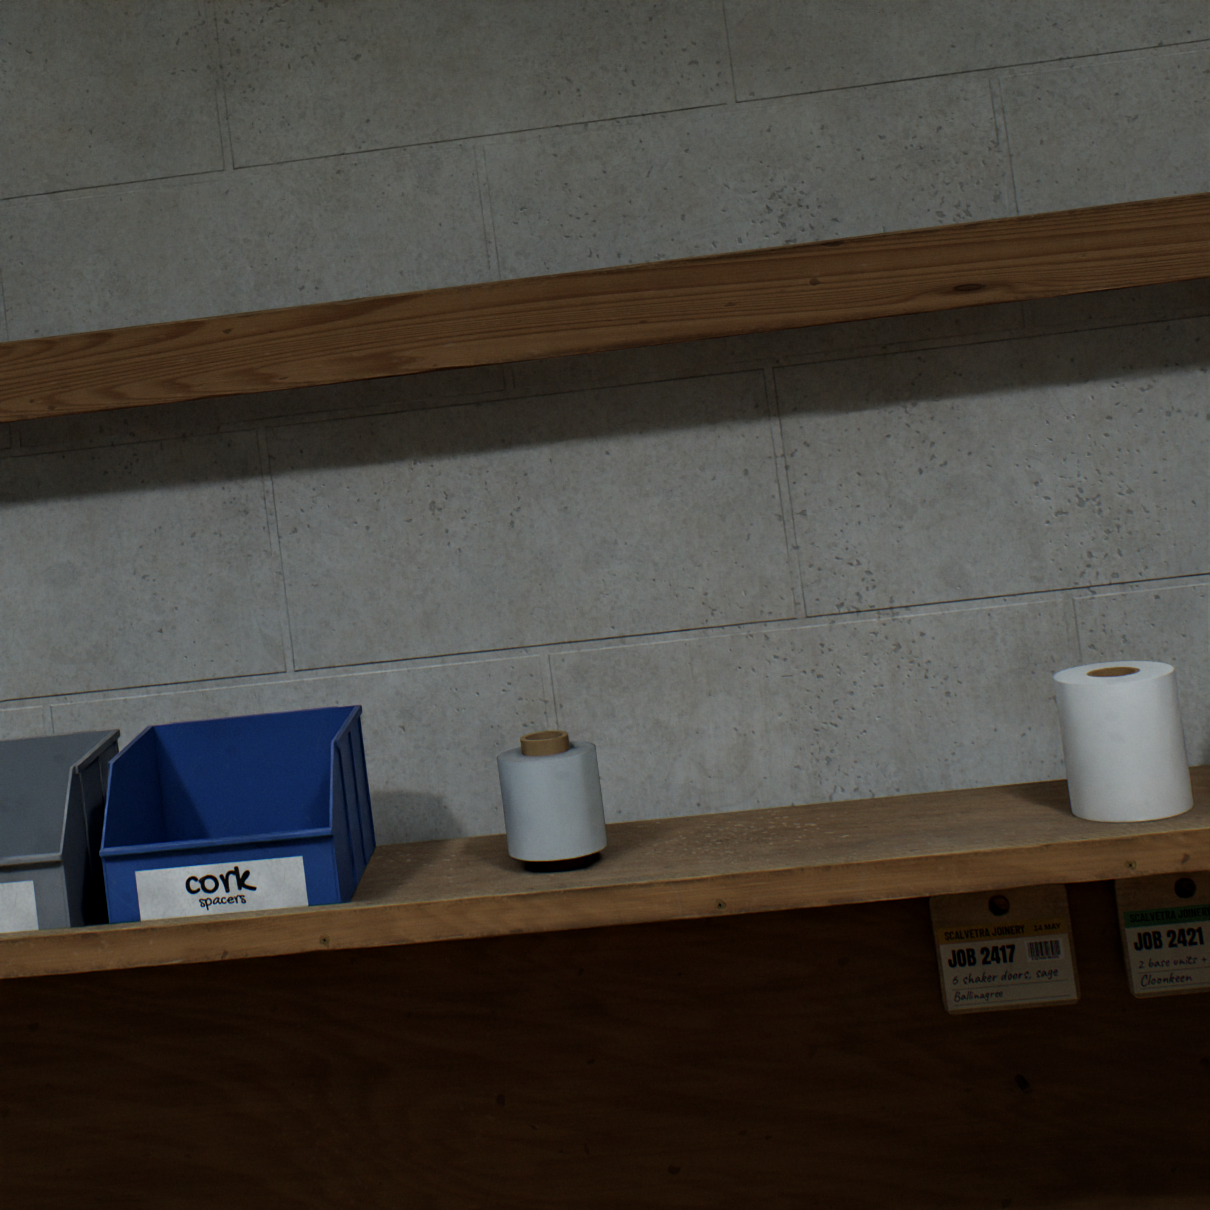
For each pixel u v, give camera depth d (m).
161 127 2.182
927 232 1.995
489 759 2.108
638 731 2.092
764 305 2.011
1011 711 2.049
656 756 2.088
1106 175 2.064
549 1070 2.037
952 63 2.087
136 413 2.170
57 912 1.837
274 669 2.139
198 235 2.172
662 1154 2.020
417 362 2.048
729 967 2.021
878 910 2.007
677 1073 2.022
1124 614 2.041
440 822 2.111
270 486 2.149
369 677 2.127
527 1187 2.034
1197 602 2.033
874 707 2.065
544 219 2.129
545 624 2.108
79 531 2.171
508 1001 2.045
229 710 2.143
